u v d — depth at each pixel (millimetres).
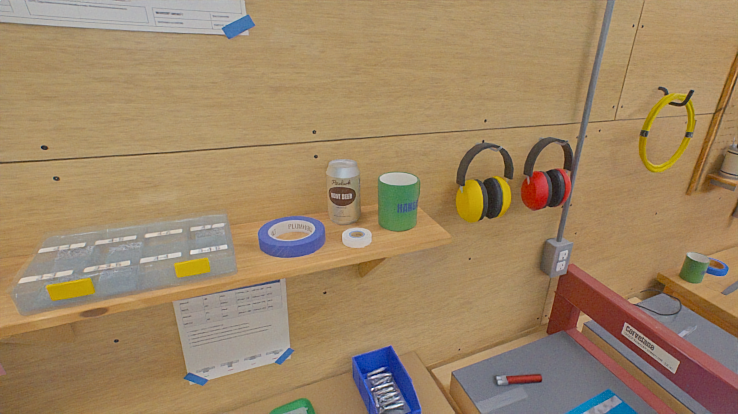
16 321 537
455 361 1295
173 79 668
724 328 1490
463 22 857
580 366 1185
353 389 1051
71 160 653
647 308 1394
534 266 1300
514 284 1291
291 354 1005
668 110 1290
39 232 672
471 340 1307
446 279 1143
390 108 861
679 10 1131
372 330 1095
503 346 1365
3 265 645
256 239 760
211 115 714
